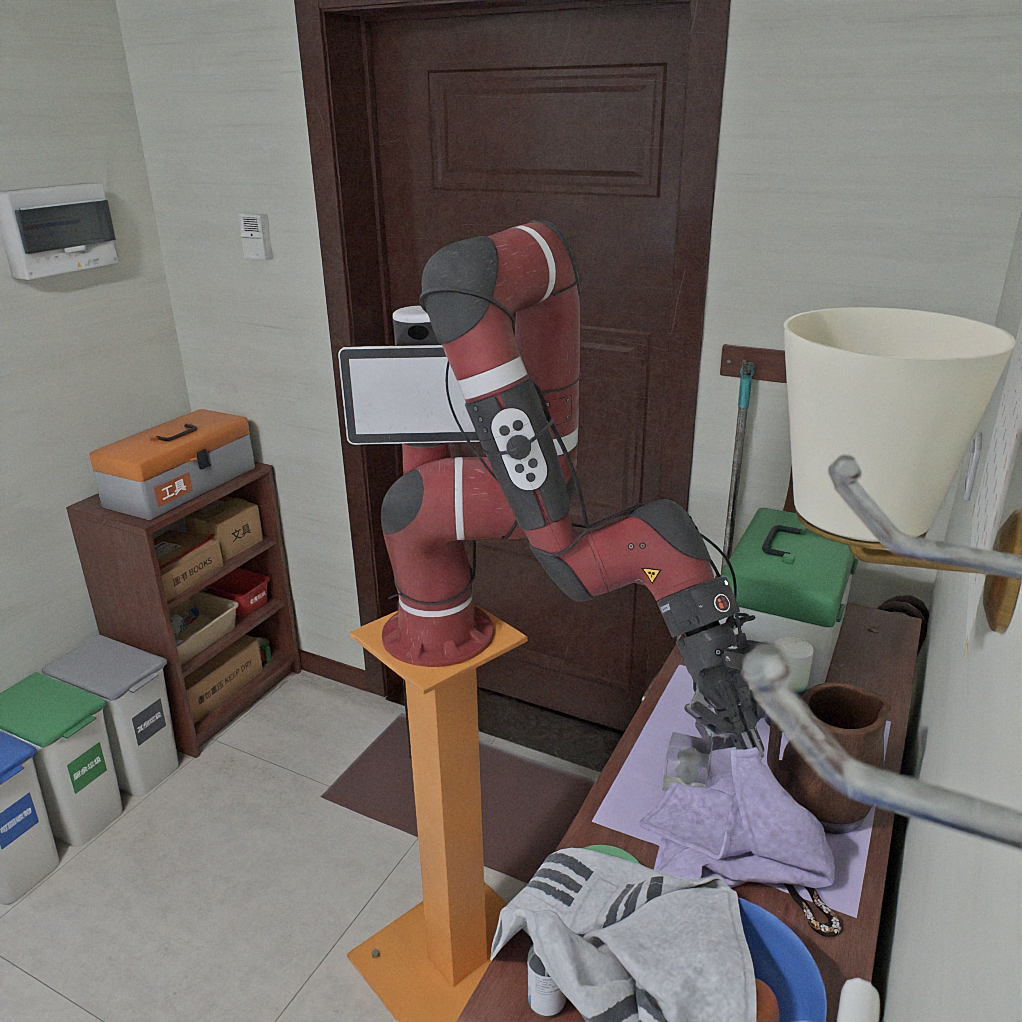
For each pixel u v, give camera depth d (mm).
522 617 2711
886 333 690
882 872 1102
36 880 2212
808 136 1669
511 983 969
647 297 2120
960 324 654
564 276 1128
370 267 2377
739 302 1854
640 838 1156
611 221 2086
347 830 2370
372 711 2834
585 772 2564
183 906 2151
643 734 1346
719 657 1077
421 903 2136
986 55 1494
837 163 1664
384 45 2177
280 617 2946
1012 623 610
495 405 1056
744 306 1853
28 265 2152
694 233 1829
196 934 2078
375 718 2802
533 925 889
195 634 2574
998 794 521
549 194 2132
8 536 2310
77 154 2283
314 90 2114
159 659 2446
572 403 1260
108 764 2346
